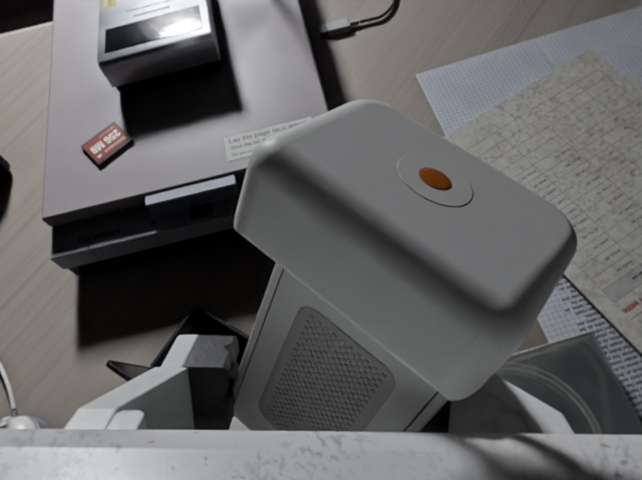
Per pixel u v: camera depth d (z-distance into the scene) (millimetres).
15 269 575
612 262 487
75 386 505
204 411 125
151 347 514
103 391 500
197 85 571
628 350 455
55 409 498
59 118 575
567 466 79
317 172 64
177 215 521
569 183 529
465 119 588
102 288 550
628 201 512
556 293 486
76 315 540
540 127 564
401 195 66
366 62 647
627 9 632
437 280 59
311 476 78
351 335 100
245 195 70
